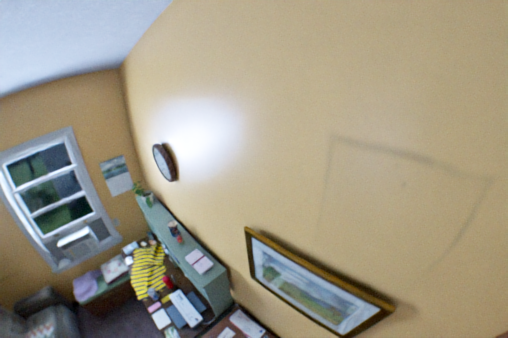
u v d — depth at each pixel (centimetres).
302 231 45.3
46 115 102.7
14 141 84.5
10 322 57.3
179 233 117.7
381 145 24.8
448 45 11.4
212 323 106.2
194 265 92.6
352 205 32.4
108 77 134.7
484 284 11.6
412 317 24.7
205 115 58.6
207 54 46.9
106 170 157.7
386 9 15.4
